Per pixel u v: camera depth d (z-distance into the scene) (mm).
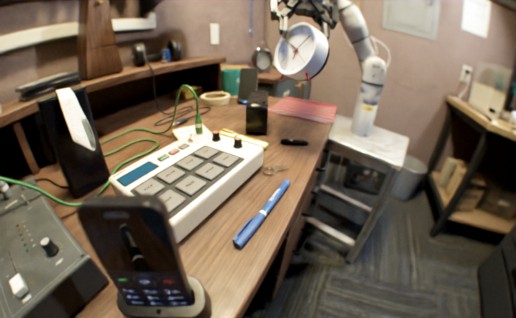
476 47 838
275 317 716
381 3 1073
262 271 195
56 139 217
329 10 342
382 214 1223
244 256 210
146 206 100
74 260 134
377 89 709
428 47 1043
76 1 411
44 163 347
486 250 799
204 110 637
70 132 219
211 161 301
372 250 986
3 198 176
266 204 269
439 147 1211
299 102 729
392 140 803
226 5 1058
